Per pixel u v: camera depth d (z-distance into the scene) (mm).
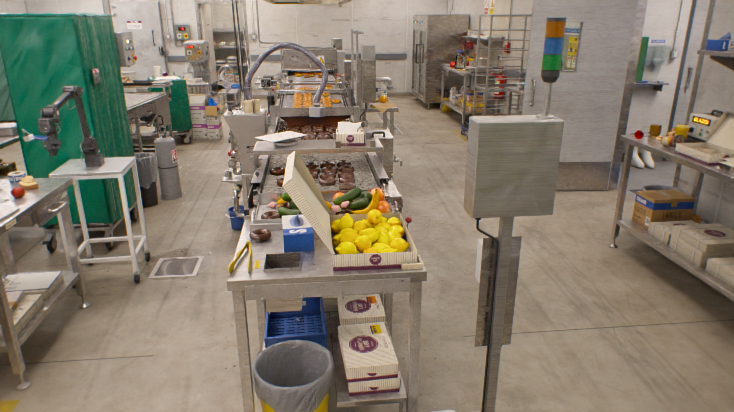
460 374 2743
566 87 5252
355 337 2315
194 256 4114
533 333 3096
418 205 5209
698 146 3481
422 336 3071
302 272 1936
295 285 1902
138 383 2685
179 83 7422
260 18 11374
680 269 3871
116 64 4391
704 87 4212
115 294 3552
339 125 3143
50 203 2902
